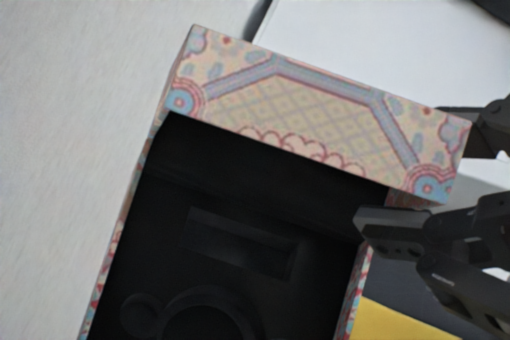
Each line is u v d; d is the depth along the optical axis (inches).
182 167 24.43
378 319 38.19
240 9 42.89
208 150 24.24
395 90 42.32
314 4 43.96
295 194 24.47
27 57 27.52
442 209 42.80
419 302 38.65
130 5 32.57
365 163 20.50
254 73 20.40
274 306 24.86
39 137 29.73
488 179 40.73
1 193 28.68
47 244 32.67
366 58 42.92
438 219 21.64
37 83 28.53
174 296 24.55
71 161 32.31
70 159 32.20
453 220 21.54
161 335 25.12
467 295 20.35
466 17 43.80
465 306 20.76
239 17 43.11
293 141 20.39
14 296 31.65
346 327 24.15
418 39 43.32
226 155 24.26
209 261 24.86
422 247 21.89
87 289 37.18
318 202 24.52
